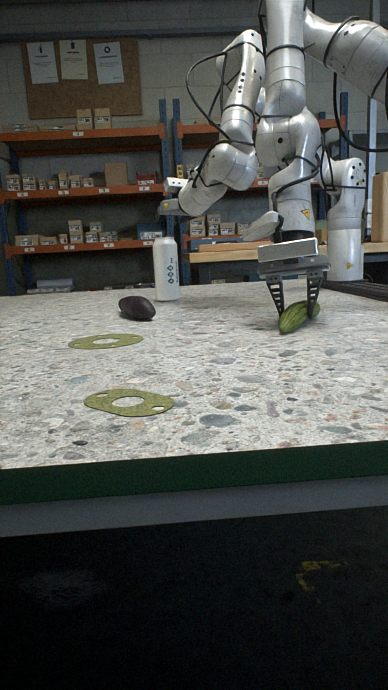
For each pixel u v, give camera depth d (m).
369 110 2.405
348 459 0.292
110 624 1.102
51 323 0.912
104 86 3.599
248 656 0.995
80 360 0.567
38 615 1.143
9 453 0.303
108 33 3.475
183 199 1.013
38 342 0.708
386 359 0.490
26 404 0.405
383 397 0.371
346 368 0.463
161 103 3.184
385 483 0.309
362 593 1.155
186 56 3.603
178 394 0.409
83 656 1.018
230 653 1.005
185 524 1.490
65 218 3.796
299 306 0.701
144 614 1.127
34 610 1.160
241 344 0.609
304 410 0.352
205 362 0.521
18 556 1.376
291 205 0.705
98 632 1.081
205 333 0.705
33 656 1.025
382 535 1.379
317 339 0.614
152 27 3.547
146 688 0.934
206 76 3.641
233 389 0.415
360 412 0.341
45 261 3.857
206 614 1.116
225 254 1.794
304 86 0.755
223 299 1.180
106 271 3.904
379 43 0.736
